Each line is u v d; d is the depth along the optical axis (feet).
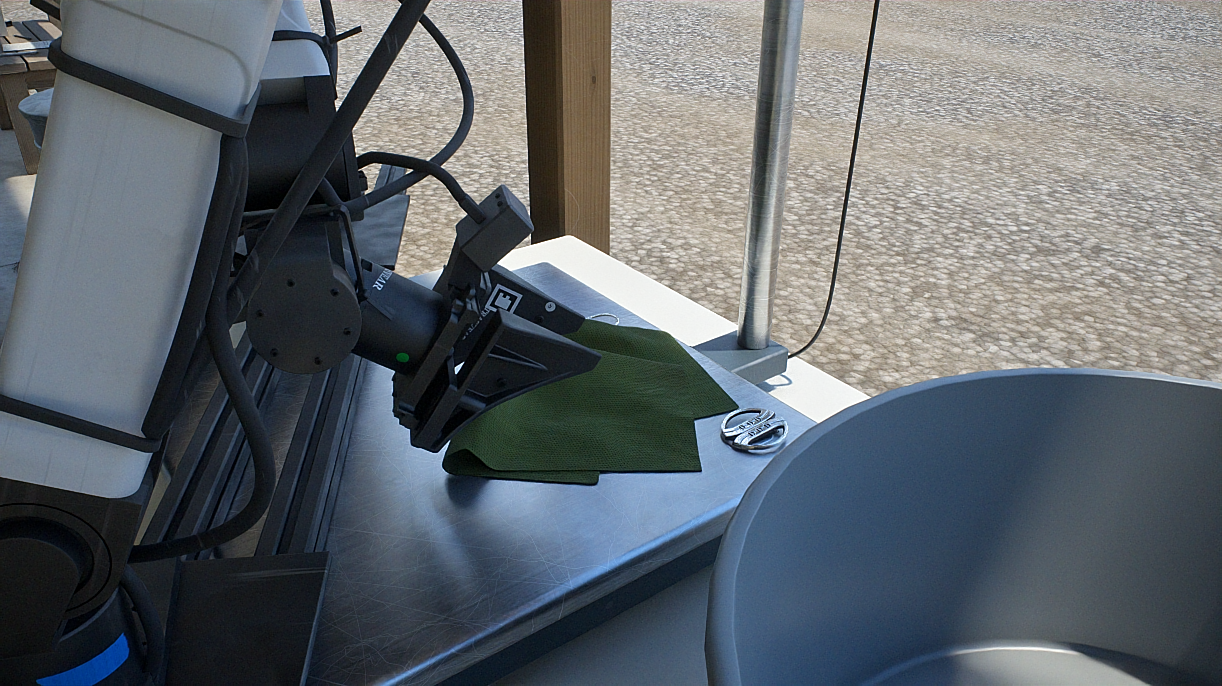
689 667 1.985
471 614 1.738
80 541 1.150
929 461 1.800
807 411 2.874
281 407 2.361
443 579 1.819
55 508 1.113
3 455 1.068
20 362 1.047
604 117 4.207
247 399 1.091
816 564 1.682
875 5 2.446
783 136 2.594
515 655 1.873
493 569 1.845
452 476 2.111
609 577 1.854
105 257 1.016
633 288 3.649
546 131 4.178
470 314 1.832
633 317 2.815
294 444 2.044
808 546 1.643
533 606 1.763
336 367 2.375
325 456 2.005
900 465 1.770
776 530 1.518
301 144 1.697
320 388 2.251
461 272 1.874
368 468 2.136
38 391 1.062
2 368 1.051
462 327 1.841
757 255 2.764
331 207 1.612
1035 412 1.816
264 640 1.521
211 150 0.987
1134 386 1.785
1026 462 1.854
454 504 2.023
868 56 2.508
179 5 0.889
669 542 1.935
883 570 1.839
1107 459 1.842
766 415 2.295
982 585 1.947
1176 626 1.909
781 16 2.438
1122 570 1.913
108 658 1.297
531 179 4.404
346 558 1.870
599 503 2.029
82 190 0.978
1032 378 1.789
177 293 1.057
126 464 1.112
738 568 1.311
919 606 1.923
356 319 1.605
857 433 1.675
